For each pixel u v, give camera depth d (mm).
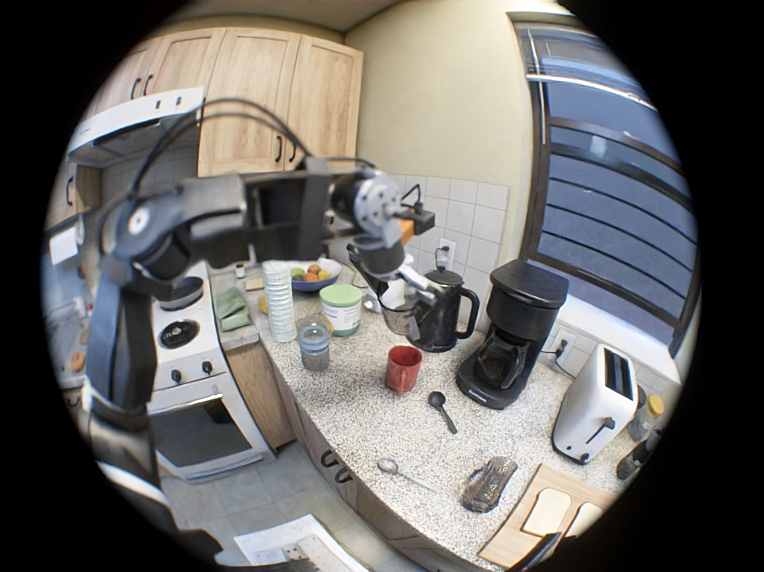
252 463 758
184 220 124
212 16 331
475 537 156
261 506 627
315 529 372
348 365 593
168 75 323
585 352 448
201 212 130
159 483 63
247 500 634
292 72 655
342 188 220
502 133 538
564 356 509
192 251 166
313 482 850
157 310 670
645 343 324
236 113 115
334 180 1288
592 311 561
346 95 864
